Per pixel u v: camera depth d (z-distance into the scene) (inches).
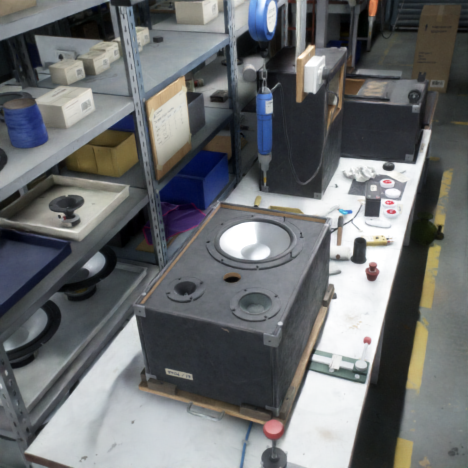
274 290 62.23
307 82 68.58
